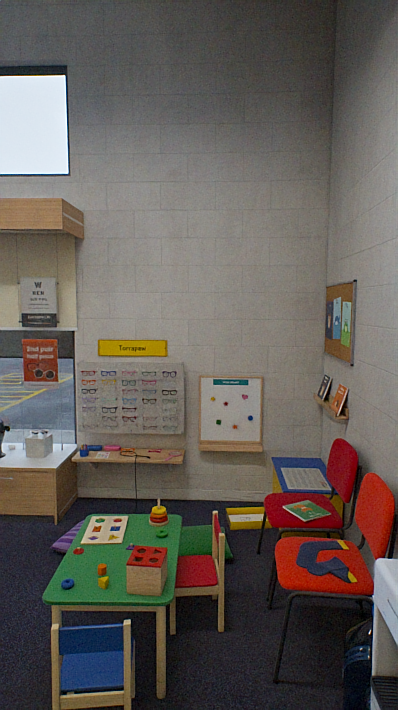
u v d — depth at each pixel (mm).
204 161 3725
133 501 3967
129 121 3727
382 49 2523
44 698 2002
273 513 2762
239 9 3601
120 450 3930
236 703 1976
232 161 3713
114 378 3819
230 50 3633
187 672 2137
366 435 2710
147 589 1958
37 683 2079
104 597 1946
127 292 3863
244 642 2324
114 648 1711
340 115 3392
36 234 3841
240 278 3801
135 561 1976
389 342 2352
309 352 3829
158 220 3791
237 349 3860
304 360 3838
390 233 2356
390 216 2359
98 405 3973
